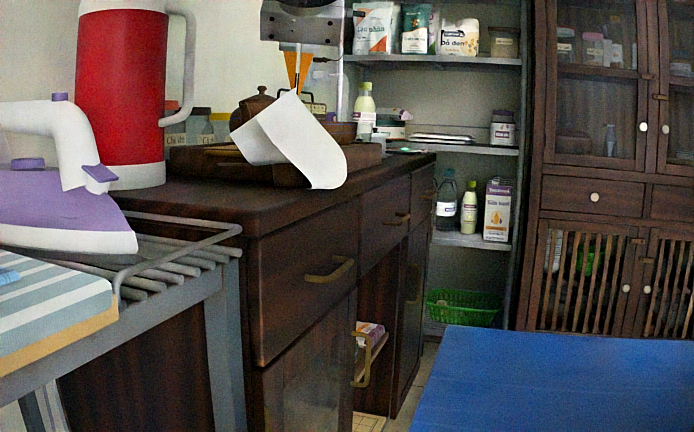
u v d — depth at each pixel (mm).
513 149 1657
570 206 1536
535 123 1534
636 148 1438
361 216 884
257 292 543
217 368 461
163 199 570
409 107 2116
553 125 1519
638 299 1503
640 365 233
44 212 383
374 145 1022
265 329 556
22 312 219
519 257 2058
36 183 390
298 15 540
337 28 564
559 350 260
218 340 454
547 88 1507
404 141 1825
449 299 2050
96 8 584
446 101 2063
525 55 1589
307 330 686
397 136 1869
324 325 740
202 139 934
